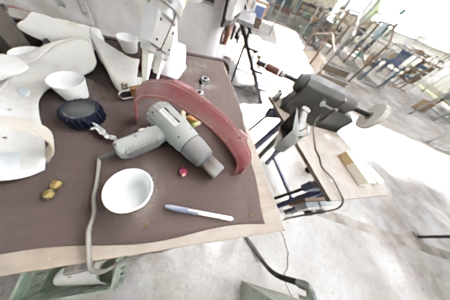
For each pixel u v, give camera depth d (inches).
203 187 12.32
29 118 11.92
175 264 34.68
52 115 12.97
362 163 23.10
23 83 14.06
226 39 43.65
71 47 14.30
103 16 41.75
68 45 14.09
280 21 284.99
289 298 30.29
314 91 24.32
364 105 124.83
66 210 9.27
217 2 33.38
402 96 170.50
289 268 39.74
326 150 24.57
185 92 9.27
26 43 15.59
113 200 9.42
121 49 22.25
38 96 13.19
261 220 11.80
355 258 45.59
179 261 35.17
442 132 130.62
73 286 28.71
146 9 11.01
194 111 9.41
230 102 20.71
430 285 46.11
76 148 11.74
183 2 11.89
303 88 24.84
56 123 12.61
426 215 64.10
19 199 9.05
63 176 10.36
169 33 13.23
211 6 34.13
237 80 97.30
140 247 9.08
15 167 9.58
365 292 40.65
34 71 14.15
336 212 54.01
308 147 23.91
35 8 44.86
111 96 16.01
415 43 265.06
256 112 80.32
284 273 38.44
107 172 11.22
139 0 36.70
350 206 57.17
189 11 35.90
